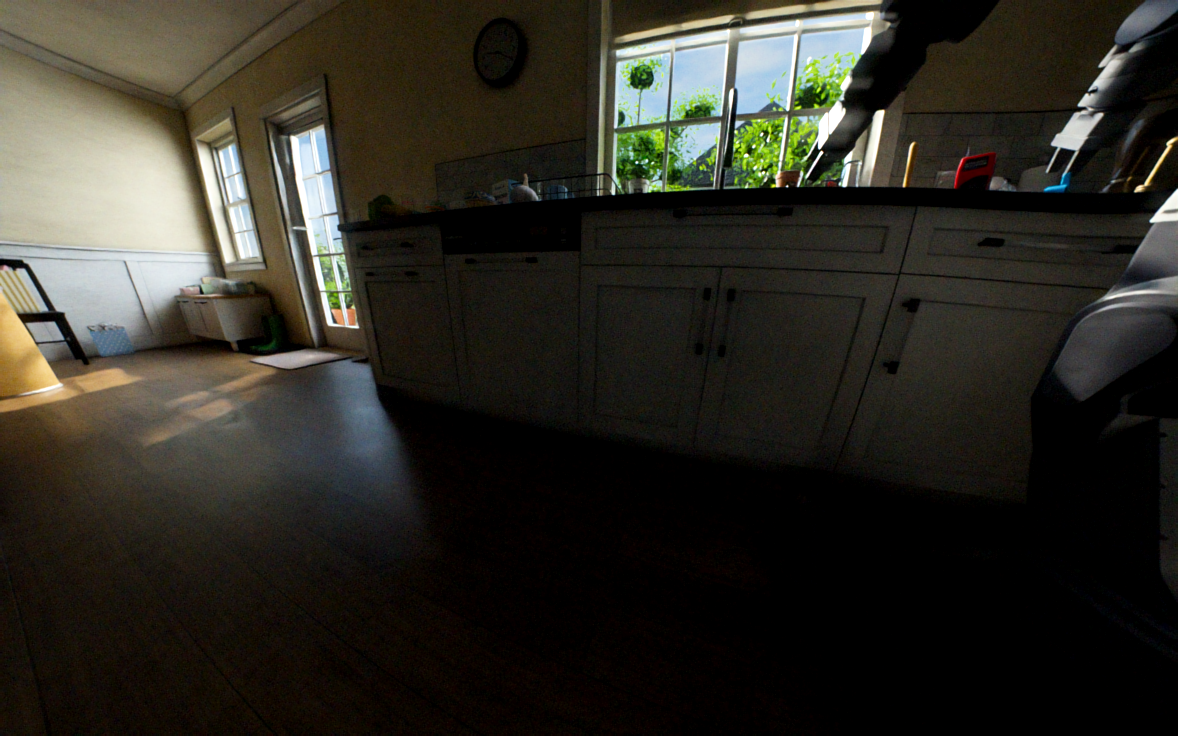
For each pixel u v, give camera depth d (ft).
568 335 3.253
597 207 2.708
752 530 2.406
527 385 3.686
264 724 1.103
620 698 1.327
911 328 2.176
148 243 7.686
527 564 2.063
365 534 2.222
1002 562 1.088
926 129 2.959
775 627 1.645
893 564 1.484
